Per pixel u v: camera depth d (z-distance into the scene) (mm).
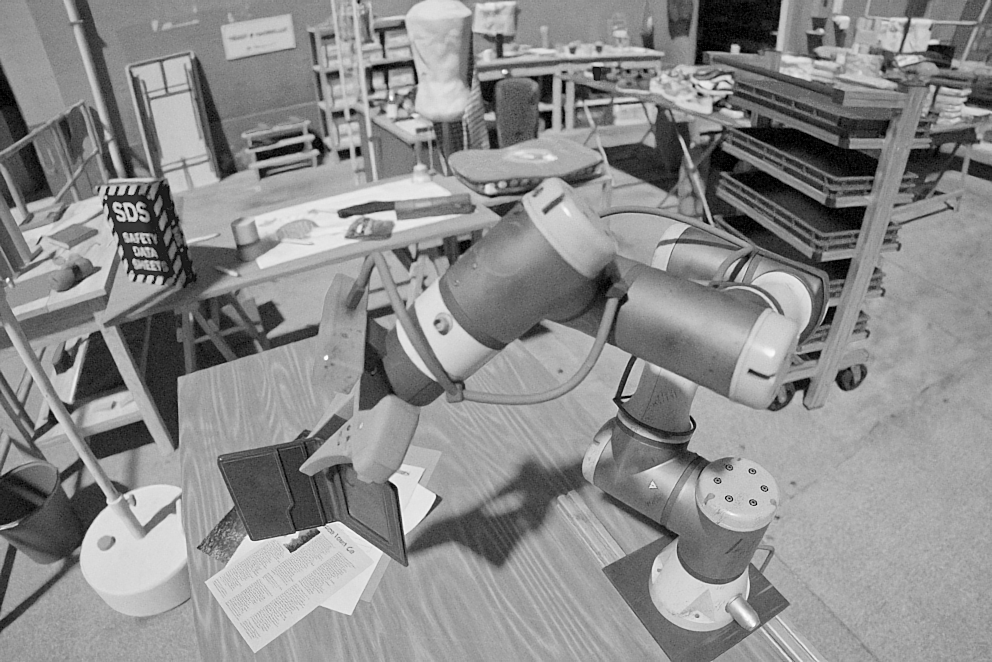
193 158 4496
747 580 603
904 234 3248
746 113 2723
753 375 315
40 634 1305
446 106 2196
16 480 1531
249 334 2501
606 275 358
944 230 3308
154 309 1381
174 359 2434
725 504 521
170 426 2053
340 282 377
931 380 2025
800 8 6407
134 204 1336
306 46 4551
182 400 1076
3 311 995
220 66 4323
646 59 5259
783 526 1542
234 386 1108
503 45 4684
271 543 786
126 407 1816
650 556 705
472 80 2300
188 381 1128
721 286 511
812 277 463
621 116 5831
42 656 1252
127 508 1387
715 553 547
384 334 377
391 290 328
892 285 2690
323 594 717
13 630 1311
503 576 736
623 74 3491
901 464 1678
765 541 1507
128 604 1327
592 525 766
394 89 4696
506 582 728
